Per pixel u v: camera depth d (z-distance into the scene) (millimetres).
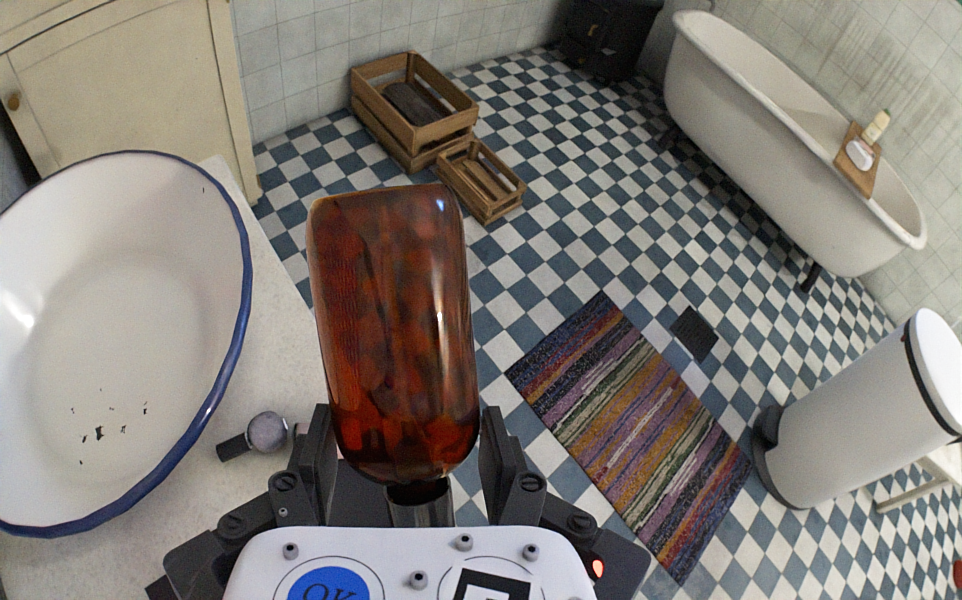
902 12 1313
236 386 429
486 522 1108
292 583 95
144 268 466
